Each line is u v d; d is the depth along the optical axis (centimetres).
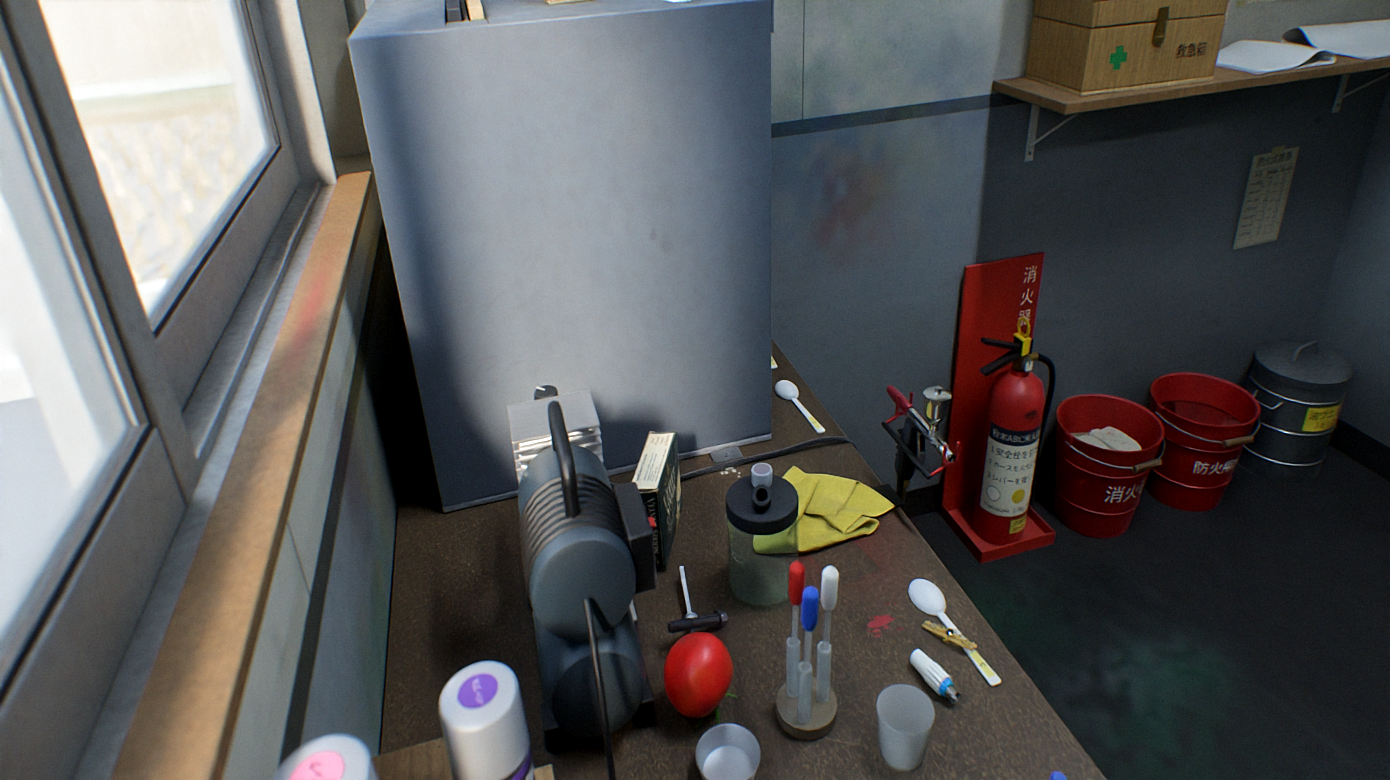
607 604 64.6
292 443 57.7
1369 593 191.6
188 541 50.3
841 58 166.9
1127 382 226.1
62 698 35.4
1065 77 165.1
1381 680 171.5
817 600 65.3
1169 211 206.9
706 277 97.5
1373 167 217.5
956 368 204.1
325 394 73.2
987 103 180.4
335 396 77.1
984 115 181.3
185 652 41.8
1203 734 163.1
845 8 163.2
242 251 81.6
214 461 57.5
